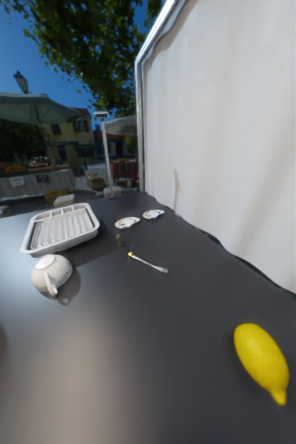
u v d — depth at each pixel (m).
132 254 0.440
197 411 0.152
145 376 0.186
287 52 0.206
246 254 0.414
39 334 0.231
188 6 0.343
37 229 0.502
